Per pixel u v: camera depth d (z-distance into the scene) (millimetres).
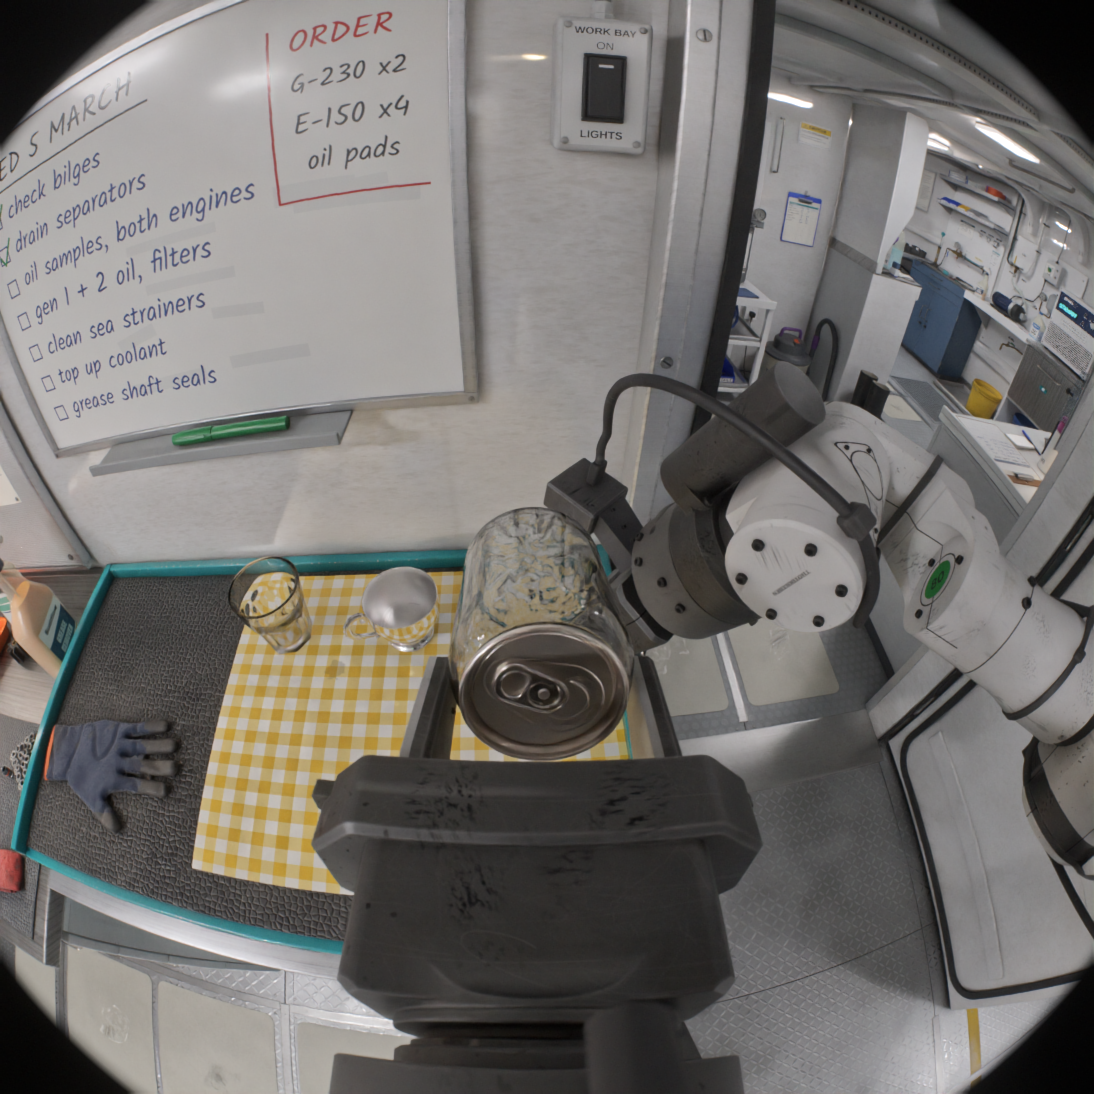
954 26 378
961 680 1108
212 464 511
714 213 360
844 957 977
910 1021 773
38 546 560
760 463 243
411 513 595
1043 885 632
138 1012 714
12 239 242
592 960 82
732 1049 836
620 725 500
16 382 367
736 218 356
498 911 92
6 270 262
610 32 225
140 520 557
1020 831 774
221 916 336
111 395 412
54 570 577
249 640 551
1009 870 768
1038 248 2085
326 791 127
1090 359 1713
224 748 456
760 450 231
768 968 993
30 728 492
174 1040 692
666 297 376
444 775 122
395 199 334
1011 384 2389
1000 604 183
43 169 207
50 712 431
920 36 520
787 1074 750
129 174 254
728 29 232
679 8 208
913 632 221
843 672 1633
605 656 164
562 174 338
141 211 285
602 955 83
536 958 82
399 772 122
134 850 359
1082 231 1539
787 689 1595
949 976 817
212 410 453
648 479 516
